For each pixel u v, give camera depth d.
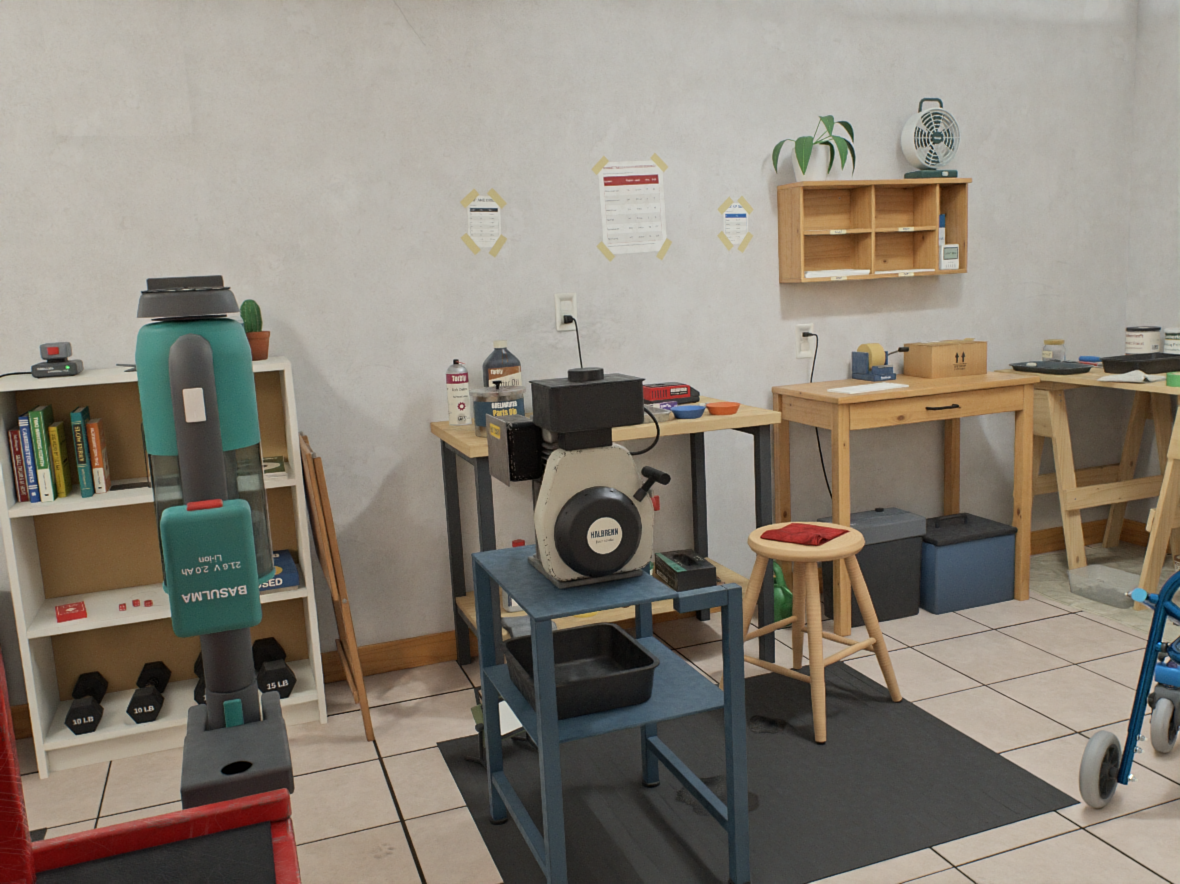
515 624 2.717
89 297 2.621
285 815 0.565
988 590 3.335
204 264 2.708
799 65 3.252
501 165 2.954
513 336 3.038
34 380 2.360
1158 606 2.050
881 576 3.204
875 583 3.200
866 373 3.357
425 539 3.028
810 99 3.282
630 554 1.778
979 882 1.870
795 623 2.811
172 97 2.626
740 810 1.856
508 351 2.929
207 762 0.772
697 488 3.255
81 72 2.546
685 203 3.177
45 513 2.389
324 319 2.837
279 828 0.558
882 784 2.229
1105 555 3.821
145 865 0.522
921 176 3.316
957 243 3.443
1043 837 2.003
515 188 2.978
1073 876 1.873
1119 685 2.681
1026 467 3.294
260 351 2.652
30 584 2.511
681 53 3.104
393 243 2.876
